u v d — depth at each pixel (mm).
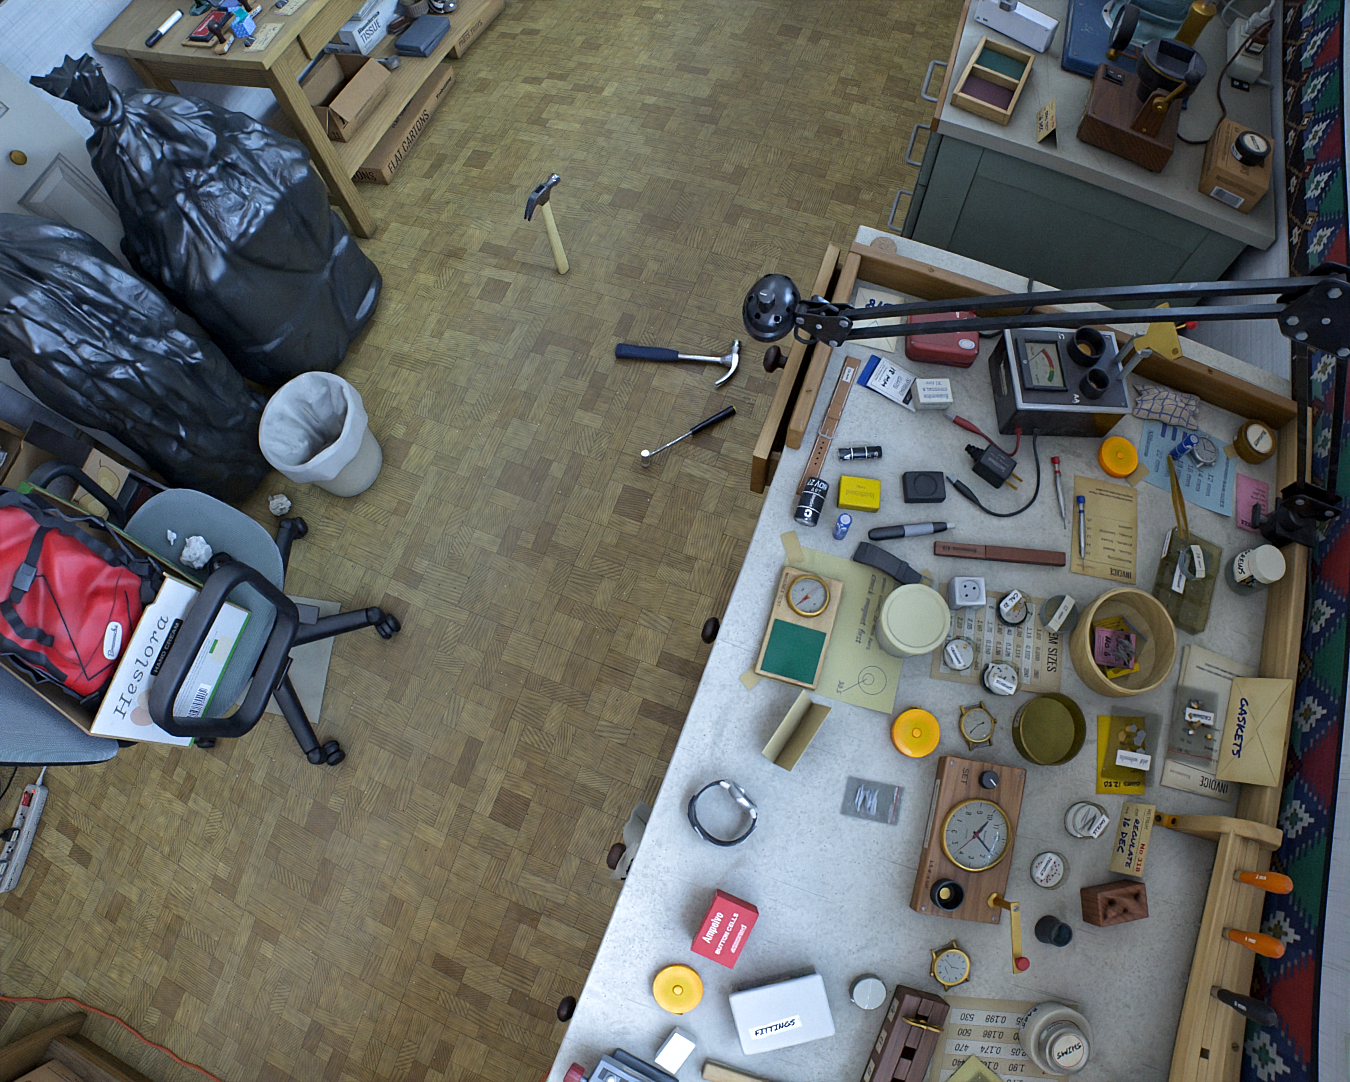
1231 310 540
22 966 1510
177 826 1620
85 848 1603
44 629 957
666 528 1823
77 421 1461
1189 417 855
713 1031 675
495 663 1734
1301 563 745
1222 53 1154
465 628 1765
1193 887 686
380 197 2247
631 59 2399
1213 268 1132
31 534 973
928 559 829
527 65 2423
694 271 2068
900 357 915
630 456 1890
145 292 1347
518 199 2198
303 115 1703
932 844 698
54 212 1485
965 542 833
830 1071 653
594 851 1582
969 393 894
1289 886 526
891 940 696
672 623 1746
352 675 1738
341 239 1812
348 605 1798
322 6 1561
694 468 1870
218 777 1661
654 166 2212
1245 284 510
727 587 1767
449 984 1488
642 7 2508
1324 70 977
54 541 983
